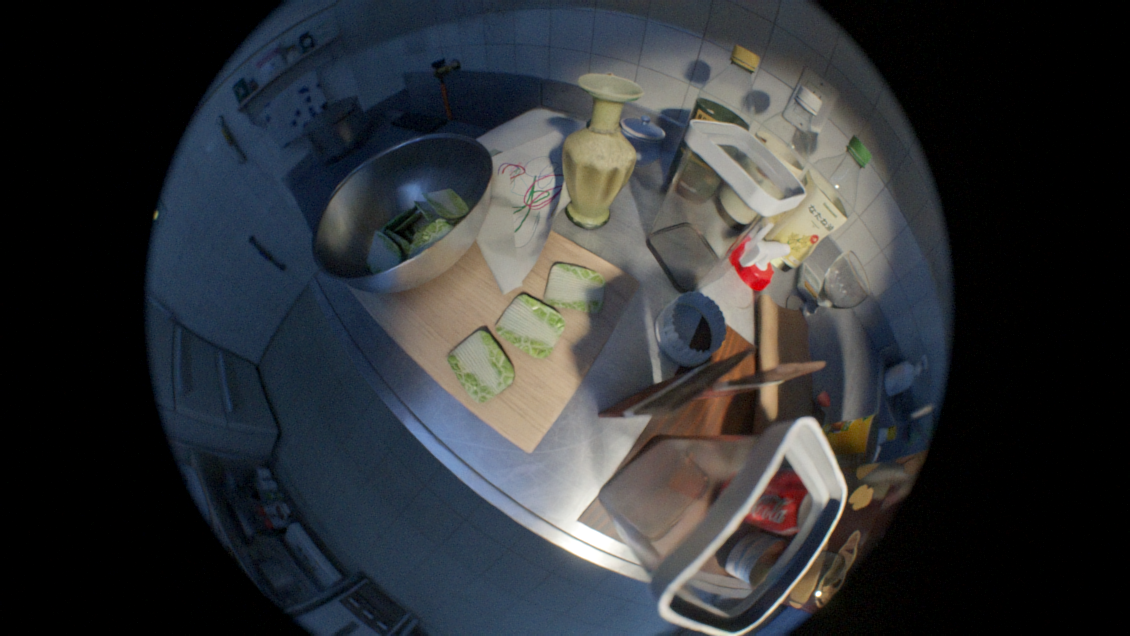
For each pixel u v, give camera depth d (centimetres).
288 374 98.8
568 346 24.4
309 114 60.5
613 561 16.2
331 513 69.6
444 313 25.4
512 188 33.9
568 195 30.4
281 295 106.0
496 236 27.7
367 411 96.7
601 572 69.4
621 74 34.3
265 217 73.8
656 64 28.7
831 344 25.5
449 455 20.7
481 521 80.4
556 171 34.4
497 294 26.4
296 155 73.0
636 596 60.7
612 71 34.6
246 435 53.2
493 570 69.3
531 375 23.2
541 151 36.1
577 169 23.0
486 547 74.8
